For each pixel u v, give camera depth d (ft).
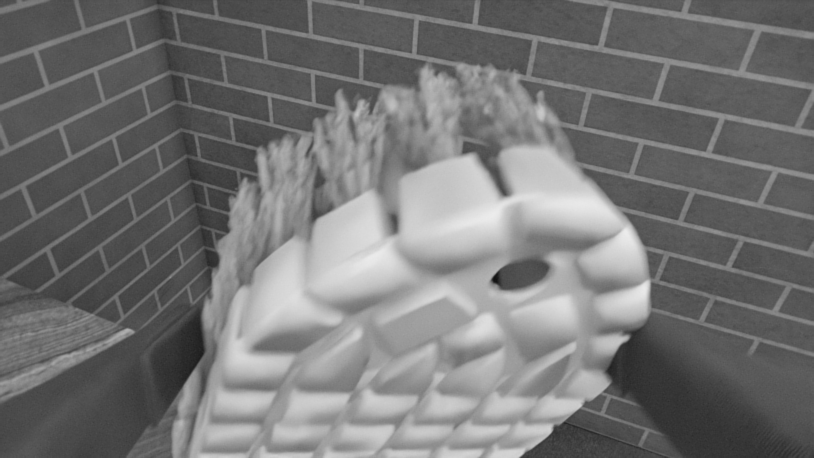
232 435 0.280
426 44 3.277
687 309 3.608
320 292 0.208
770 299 3.375
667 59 2.877
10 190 3.152
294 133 3.954
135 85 3.786
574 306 0.257
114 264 4.026
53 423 0.208
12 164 3.124
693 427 0.221
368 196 0.225
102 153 3.676
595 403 4.324
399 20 3.257
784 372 0.213
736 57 2.765
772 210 3.094
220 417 0.265
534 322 0.251
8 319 1.497
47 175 3.344
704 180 3.136
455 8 3.111
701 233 3.306
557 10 2.935
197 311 0.342
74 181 3.531
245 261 0.276
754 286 3.366
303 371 0.255
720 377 0.214
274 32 3.584
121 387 0.252
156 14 3.797
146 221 4.215
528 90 3.212
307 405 0.272
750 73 2.781
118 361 0.260
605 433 4.458
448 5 3.115
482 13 3.075
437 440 0.330
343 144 0.254
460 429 0.336
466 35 3.169
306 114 3.833
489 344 0.259
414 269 0.216
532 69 3.141
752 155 2.979
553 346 0.271
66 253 3.615
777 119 2.847
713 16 2.707
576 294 0.250
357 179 0.244
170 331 0.303
